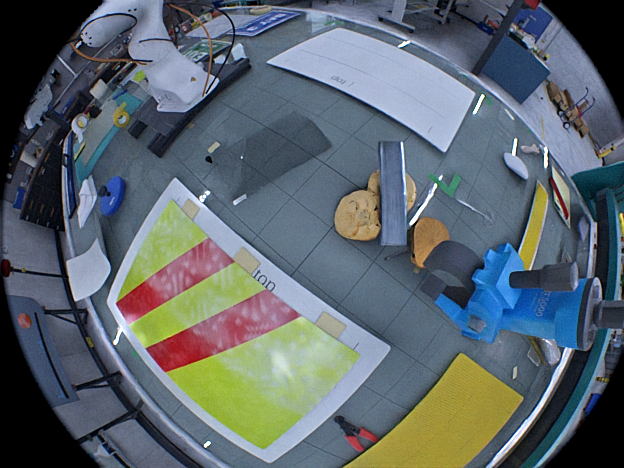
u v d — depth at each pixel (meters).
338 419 0.278
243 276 0.336
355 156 0.399
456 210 0.375
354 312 0.338
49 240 1.063
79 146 0.463
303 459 0.263
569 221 0.358
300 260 0.358
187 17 1.314
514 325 0.140
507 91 1.693
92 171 0.426
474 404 0.269
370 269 0.353
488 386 0.276
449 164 0.398
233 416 0.278
